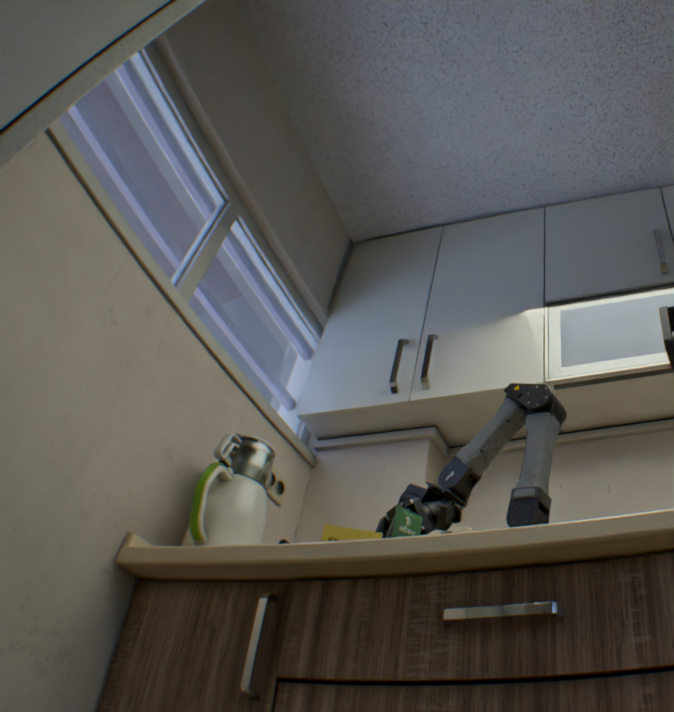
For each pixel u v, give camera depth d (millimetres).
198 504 1081
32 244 913
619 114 2027
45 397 906
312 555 943
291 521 1630
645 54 1878
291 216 1893
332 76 1861
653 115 2033
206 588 996
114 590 971
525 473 1191
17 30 502
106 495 1009
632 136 2088
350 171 2115
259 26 1712
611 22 1801
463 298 1977
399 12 1739
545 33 1820
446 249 2185
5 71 488
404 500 1265
